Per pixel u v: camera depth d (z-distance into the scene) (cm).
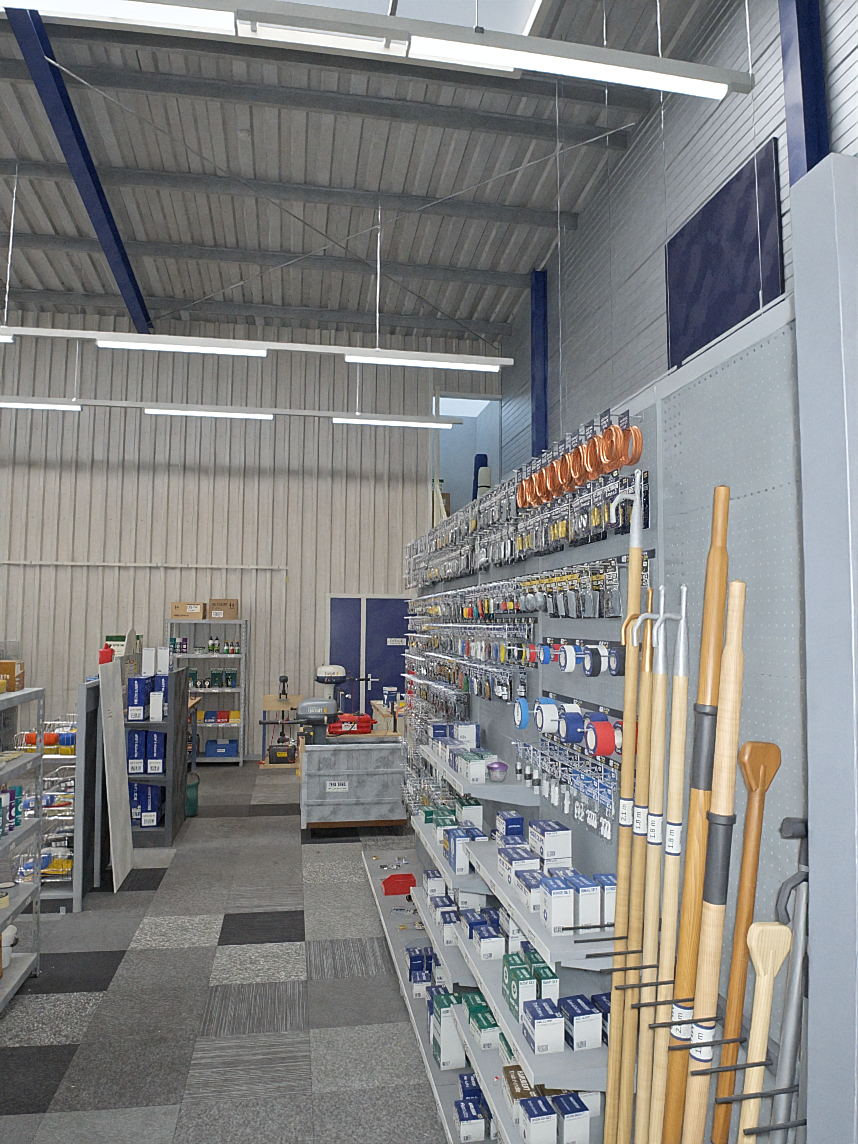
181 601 1028.0
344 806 659.3
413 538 1087.6
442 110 668.9
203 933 450.7
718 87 349.6
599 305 762.6
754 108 498.7
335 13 318.4
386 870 527.5
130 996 370.8
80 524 1011.0
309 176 763.4
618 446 216.8
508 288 982.2
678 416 191.3
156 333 1042.2
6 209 802.3
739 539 163.8
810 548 88.1
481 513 352.9
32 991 372.1
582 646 252.1
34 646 987.3
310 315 1026.8
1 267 907.1
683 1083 148.4
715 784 145.3
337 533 1072.0
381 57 595.3
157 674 691.4
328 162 737.3
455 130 700.2
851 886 79.7
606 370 743.7
